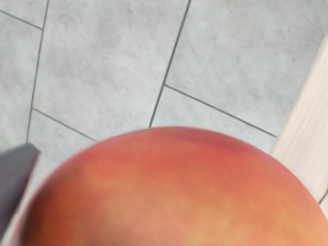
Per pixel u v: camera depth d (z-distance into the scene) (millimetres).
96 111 1604
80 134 1680
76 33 1503
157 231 74
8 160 75
